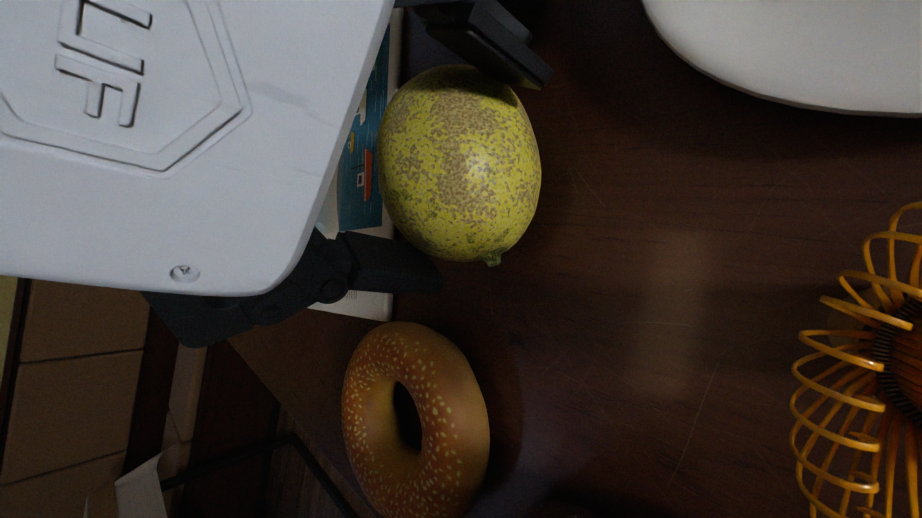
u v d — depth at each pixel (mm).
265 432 1785
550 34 168
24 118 53
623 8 146
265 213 77
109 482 1235
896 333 62
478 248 130
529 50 104
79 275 68
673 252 125
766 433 104
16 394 1365
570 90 158
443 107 120
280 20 62
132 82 56
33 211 59
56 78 53
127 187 63
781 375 103
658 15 120
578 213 150
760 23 106
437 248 134
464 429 145
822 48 96
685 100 127
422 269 136
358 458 182
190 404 1500
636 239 133
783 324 104
